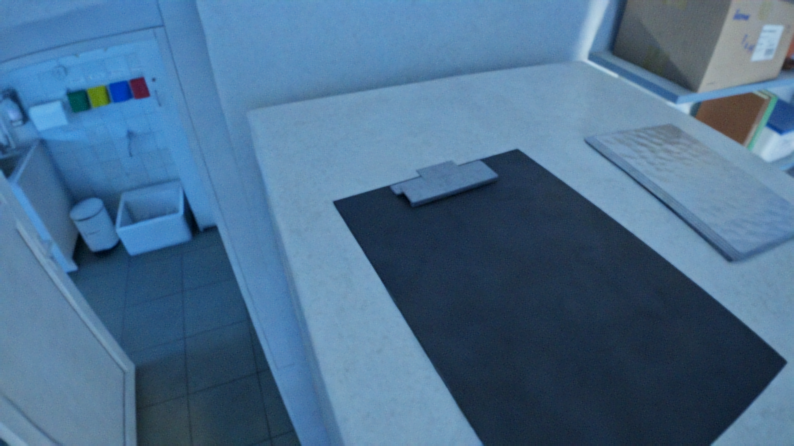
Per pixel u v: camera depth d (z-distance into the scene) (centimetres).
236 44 53.9
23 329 130.4
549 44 74.1
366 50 61.6
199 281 279.9
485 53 70.1
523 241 34.7
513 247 34.1
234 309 262.2
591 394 24.2
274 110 54.4
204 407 211.4
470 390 24.5
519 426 22.8
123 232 282.9
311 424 143.8
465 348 26.8
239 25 52.5
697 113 101.9
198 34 57.9
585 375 25.2
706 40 60.4
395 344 27.3
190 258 296.7
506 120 52.6
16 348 122.4
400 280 31.2
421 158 45.3
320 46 58.6
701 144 47.5
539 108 55.5
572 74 66.0
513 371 25.5
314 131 49.9
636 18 70.9
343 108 54.9
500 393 24.4
